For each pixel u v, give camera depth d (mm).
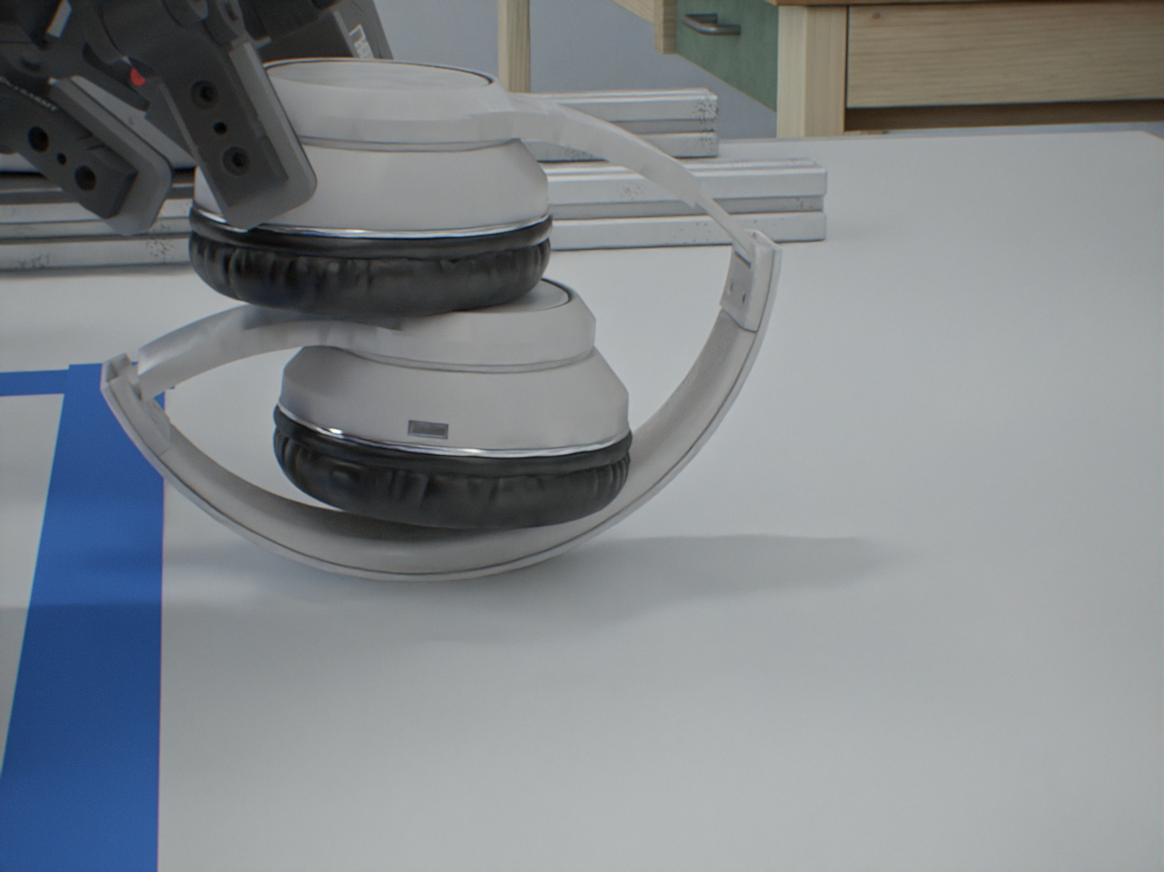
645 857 466
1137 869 460
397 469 589
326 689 548
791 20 2150
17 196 941
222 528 659
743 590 609
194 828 480
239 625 588
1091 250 999
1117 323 878
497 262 585
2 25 619
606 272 964
